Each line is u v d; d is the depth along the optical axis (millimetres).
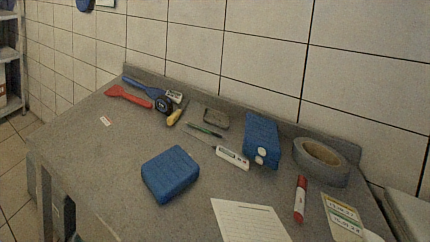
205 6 813
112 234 411
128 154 594
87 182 511
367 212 453
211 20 802
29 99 1954
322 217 442
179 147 585
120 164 561
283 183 515
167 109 757
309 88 631
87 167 551
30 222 1069
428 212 454
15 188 1240
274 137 590
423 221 437
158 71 982
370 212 453
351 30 564
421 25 489
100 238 479
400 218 455
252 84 731
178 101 833
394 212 474
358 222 433
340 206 462
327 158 569
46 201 685
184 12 872
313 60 619
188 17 862
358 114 569
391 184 541
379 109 543
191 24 856
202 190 495
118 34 1131
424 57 491
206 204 464
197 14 836
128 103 836
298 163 564
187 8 861
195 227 421
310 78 627
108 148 614
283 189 500
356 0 553
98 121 729
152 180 489
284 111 677
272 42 681
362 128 566
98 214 443
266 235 408
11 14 1748
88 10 1278
